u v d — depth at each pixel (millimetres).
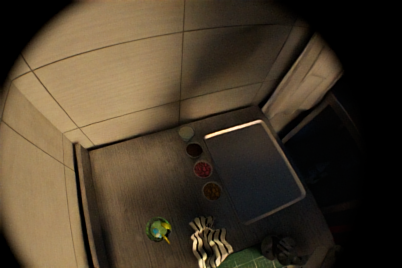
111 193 478
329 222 1292
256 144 549
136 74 363
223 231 406
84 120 430
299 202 476
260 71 483
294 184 496
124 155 526
